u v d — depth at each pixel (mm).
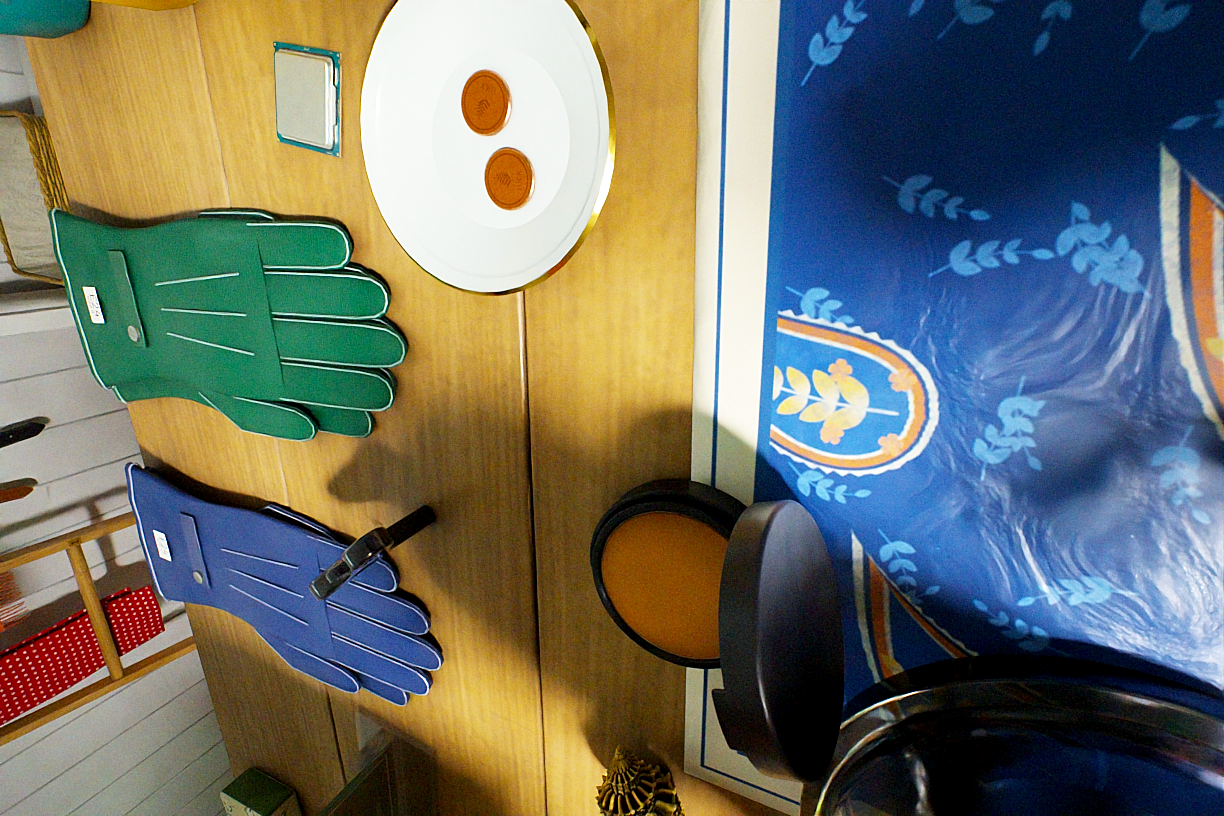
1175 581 149
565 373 217
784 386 181
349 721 370
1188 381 137
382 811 351
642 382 203
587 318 206
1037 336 148
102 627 1411
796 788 224
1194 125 124
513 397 231
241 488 346
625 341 202
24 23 263
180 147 279
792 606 152
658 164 179
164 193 296
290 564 324
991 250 147
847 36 147
